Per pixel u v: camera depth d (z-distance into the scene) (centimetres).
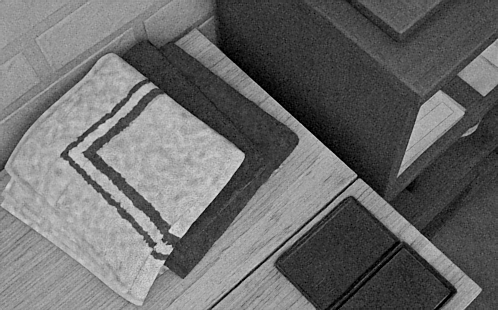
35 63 69.4
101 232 68.2
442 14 62.5
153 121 71.3
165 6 77.7
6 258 71.6
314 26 66.7
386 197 82.1
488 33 61.5
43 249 71.9
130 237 66.9
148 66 75.7
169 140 70.5
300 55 73.2
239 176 70.5
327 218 71.8
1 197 74.5
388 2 61.2
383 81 63.5
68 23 68.6
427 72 59.9
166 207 67.2
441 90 93.0
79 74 75.2
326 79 72.2
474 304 145.4
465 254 150.0
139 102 72.1
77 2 67.7
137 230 66.8
